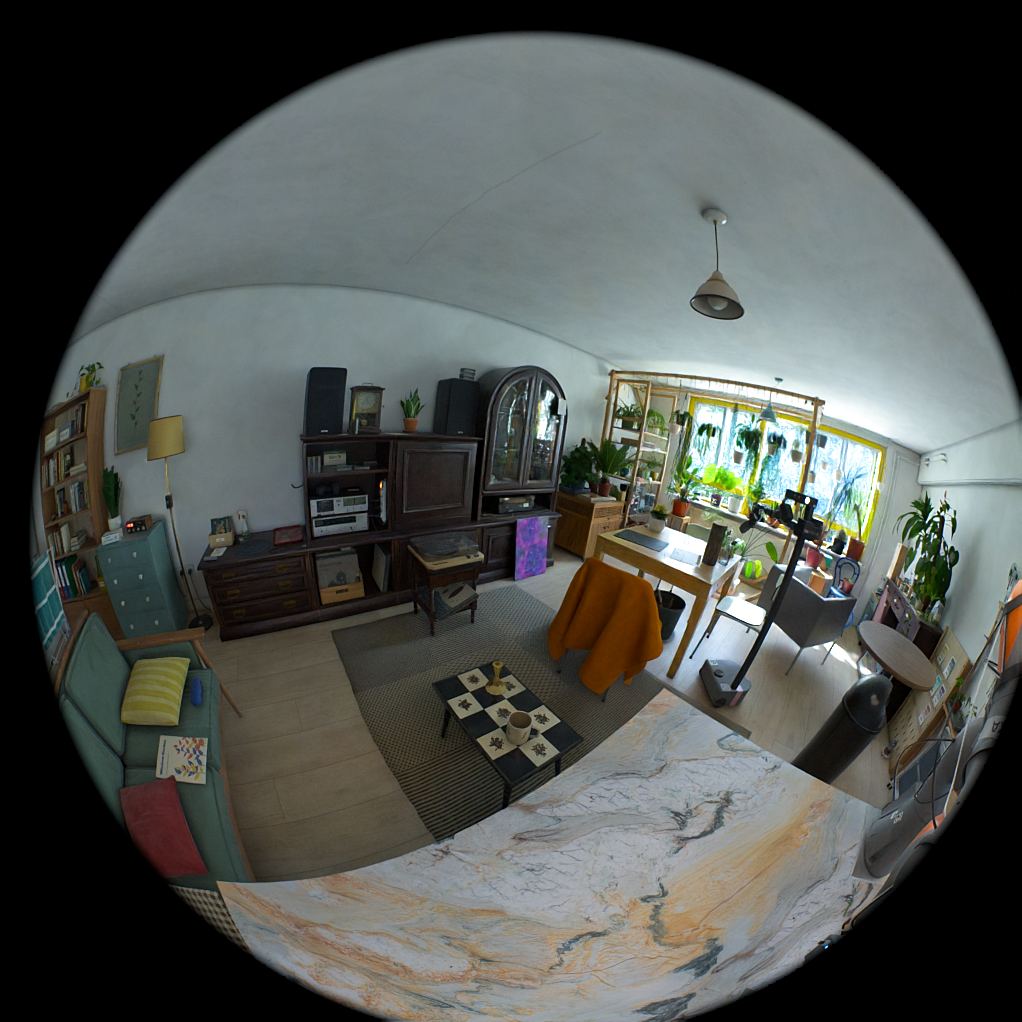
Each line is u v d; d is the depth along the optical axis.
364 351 1.934
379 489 2.284
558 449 3.095
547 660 2.013
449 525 2.525
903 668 0.741
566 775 0.575
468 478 2.497
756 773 0.527
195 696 0.604
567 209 0.847
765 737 1.344
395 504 2.155
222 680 1.112
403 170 0.521
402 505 2.183
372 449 2.272
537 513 3.213
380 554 2.303
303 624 1.825
